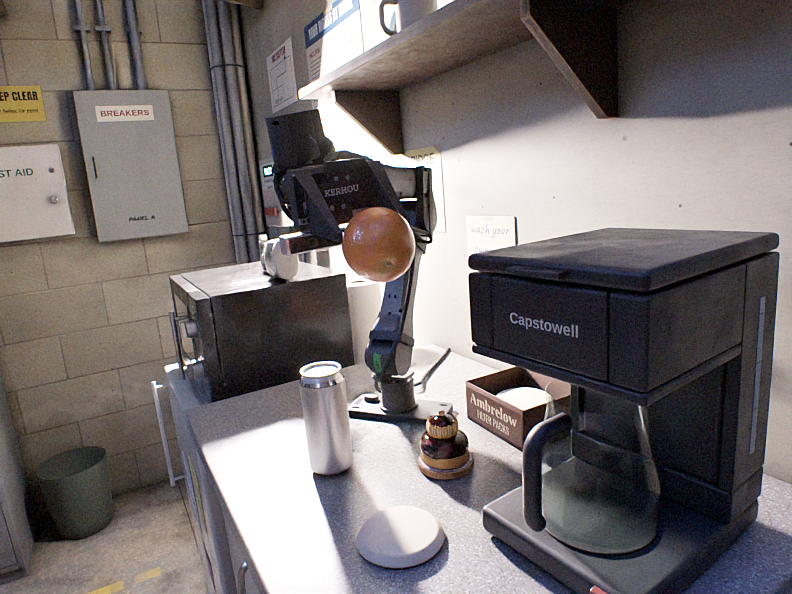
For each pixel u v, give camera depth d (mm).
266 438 892
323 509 678
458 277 1191
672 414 558
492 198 1043
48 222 2014
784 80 572
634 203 768
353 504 683
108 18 2130
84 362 2257
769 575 496
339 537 620
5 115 2001
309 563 579
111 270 2264
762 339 507
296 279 1213
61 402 2232
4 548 1824
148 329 2371
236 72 2263
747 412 509
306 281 1201
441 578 540
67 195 2095
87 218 2192
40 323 2156
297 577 559
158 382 2422
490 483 703
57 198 1993
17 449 2131
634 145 752
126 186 2160
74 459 2247
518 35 849
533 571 537
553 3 675
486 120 1019
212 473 793
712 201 668
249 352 1156
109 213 2142
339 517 658
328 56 1578
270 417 975
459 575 542
